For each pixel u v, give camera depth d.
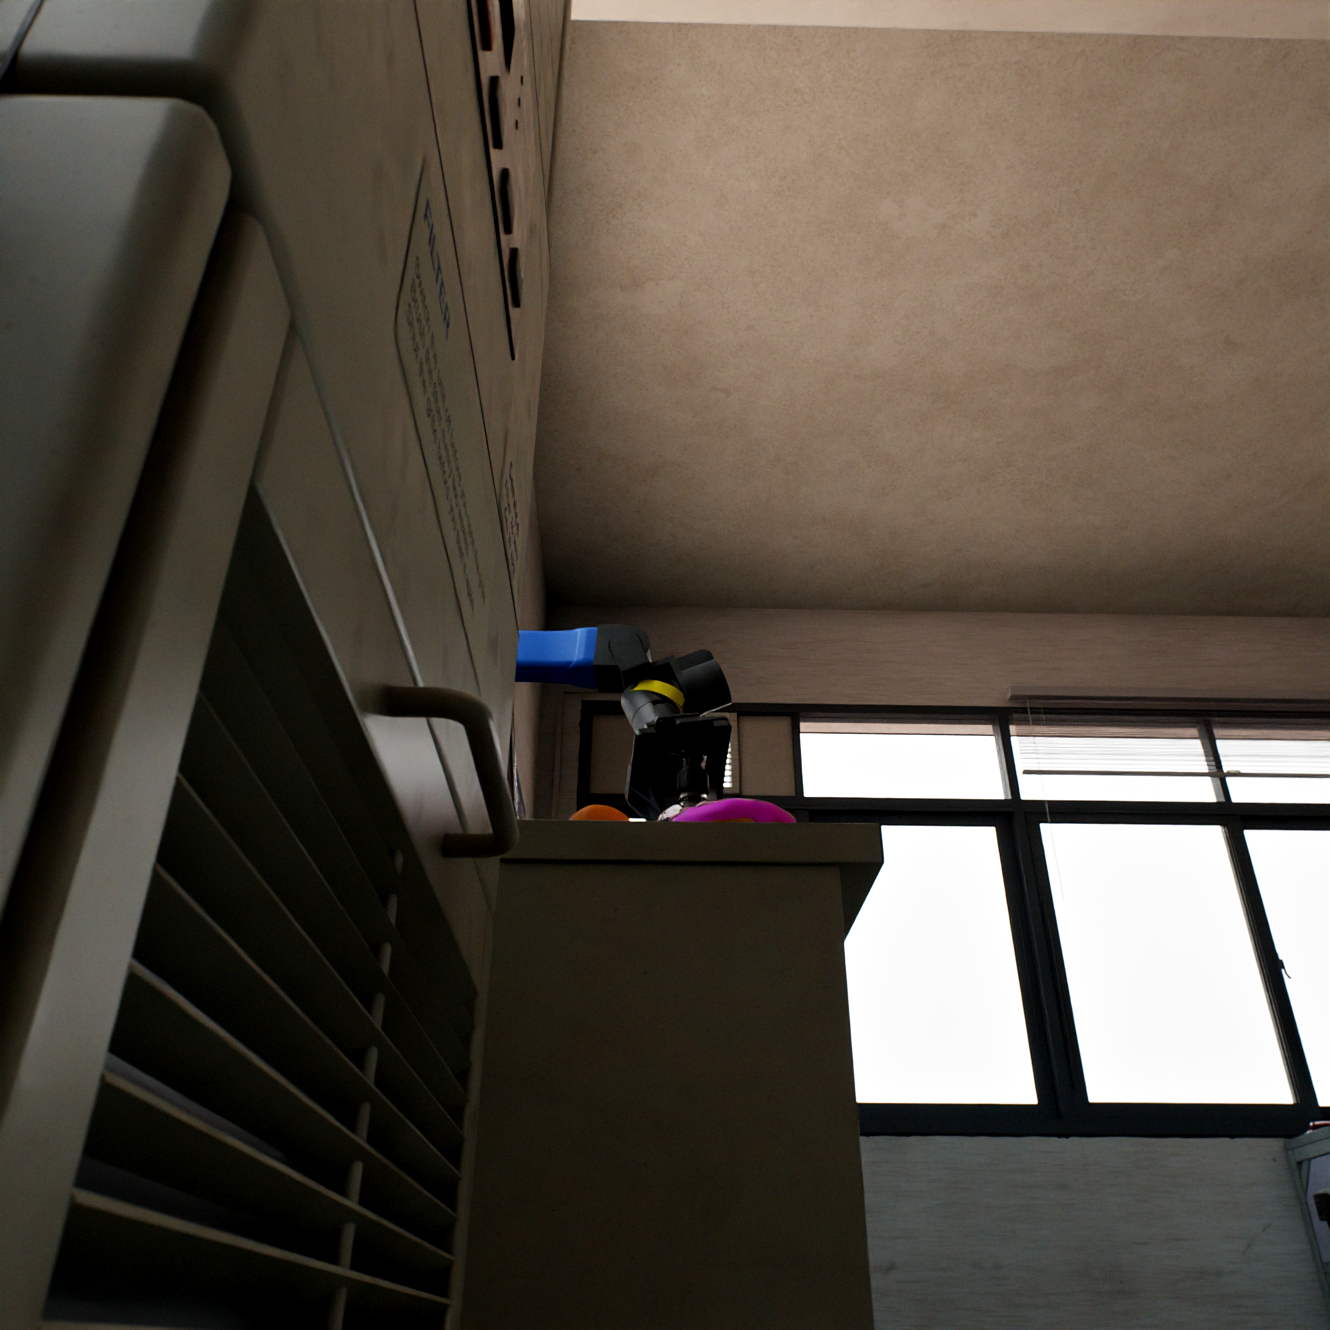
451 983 0.493
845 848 0.784
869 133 2.905
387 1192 0.401
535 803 4.272
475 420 0.543
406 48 0.381
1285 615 4.786
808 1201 0.672
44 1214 0.157
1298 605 4.722
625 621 4.702
